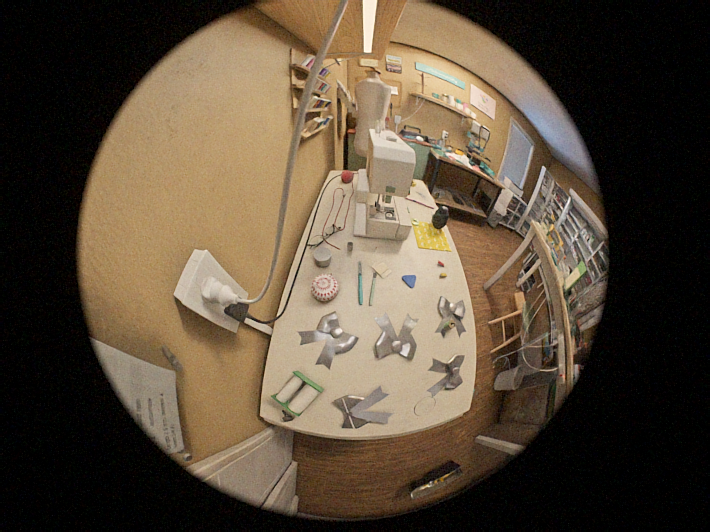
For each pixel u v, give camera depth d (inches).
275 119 9.30
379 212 18.27
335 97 27.11
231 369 6.81
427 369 10.06
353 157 58.04
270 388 9.11
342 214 22.61
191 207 4.62
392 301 14.61
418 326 12.85
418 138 46.89
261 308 12.28
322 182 30.37
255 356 10.36
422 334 12.31
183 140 2.44
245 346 9.23
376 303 14.55
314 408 8.29
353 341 12.03
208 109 2.69
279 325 13.11
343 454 13.13
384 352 11.29
